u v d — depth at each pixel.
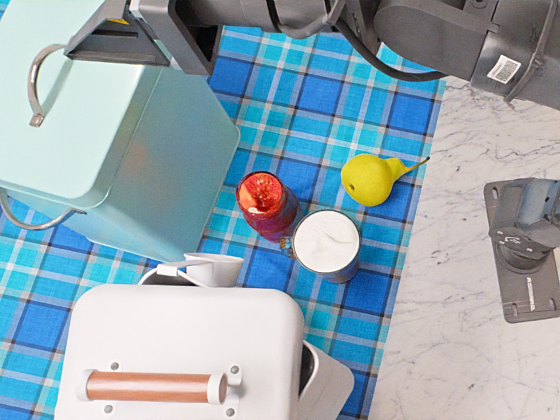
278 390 0.480
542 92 0.397
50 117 0.562
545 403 0.766
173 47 0.411
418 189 0.824
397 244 0.806
